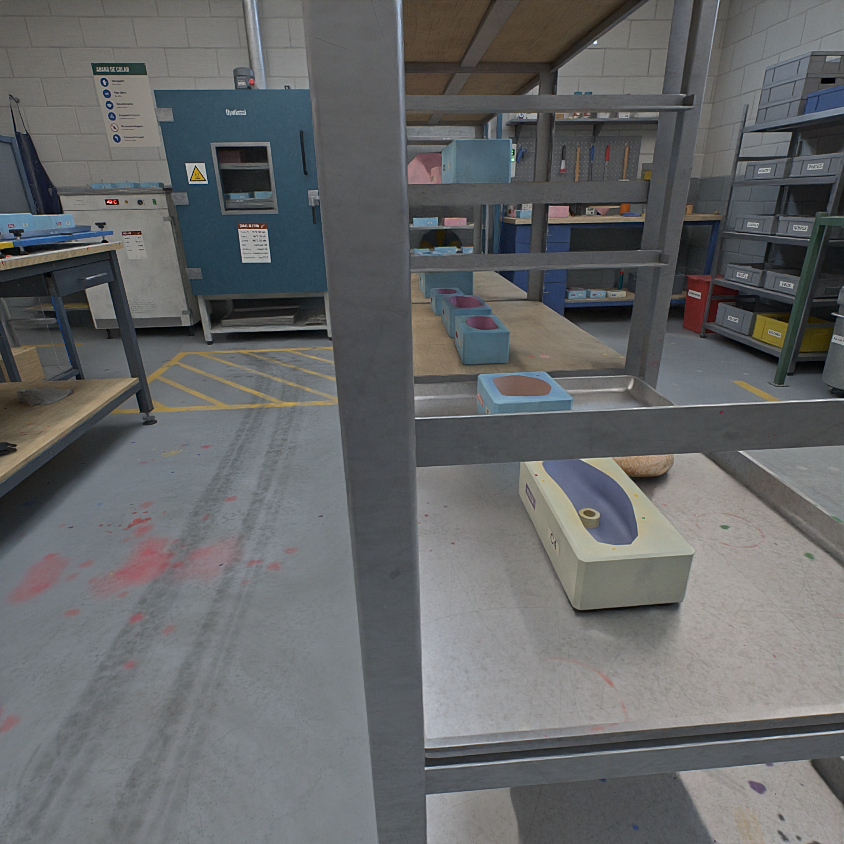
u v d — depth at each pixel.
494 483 0.583
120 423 2.740
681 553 0.385
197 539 1.784
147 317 4.354
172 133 3.567
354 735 1.122
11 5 3.972
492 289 1.729
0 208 2.686
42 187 4.439
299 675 1.266
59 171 4.422
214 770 1.057
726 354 3.741
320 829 0.955
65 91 4.208
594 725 0.289
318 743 1.106
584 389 0.848
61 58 4.125
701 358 3.659
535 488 0.488
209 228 3.816
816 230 2.779
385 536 0.188
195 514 1.928
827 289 3.164
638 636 0.377
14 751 1.101
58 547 1.755
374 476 0.179
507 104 0.694
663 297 0.815
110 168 4.442
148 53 4.154
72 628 1.418
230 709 1.184
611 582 0.388
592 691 0.336
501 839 0.437
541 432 0.203
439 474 0.604
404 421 0.171
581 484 0.523
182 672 1.279
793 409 0.208
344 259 0.150
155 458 2.357
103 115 4.287
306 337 4.405
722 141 4.503
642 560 0.383
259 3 4.085
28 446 1.888
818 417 0.210
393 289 0.155
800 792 0.468
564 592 0.421
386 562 0.193
